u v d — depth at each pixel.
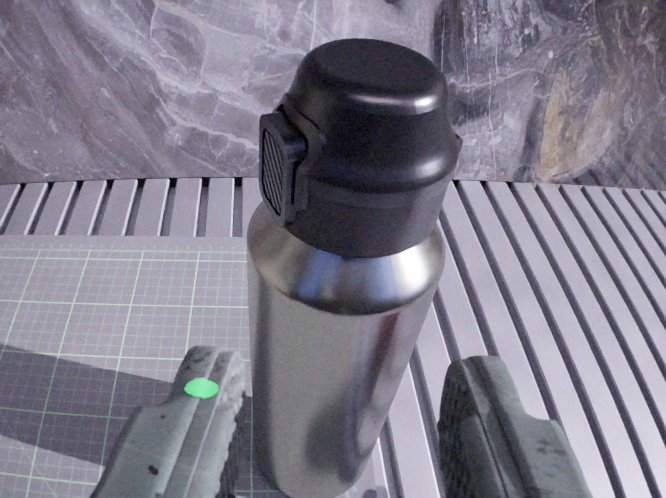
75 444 0.310
